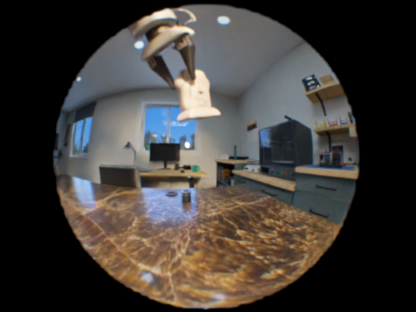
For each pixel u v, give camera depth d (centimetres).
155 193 46.1
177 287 5.5
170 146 159.3
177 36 8.0
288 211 25.3
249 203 36.7
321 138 55.2
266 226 20.9
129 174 54.0
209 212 31.5
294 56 49.3
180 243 16.9
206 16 28.3
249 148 181.2
